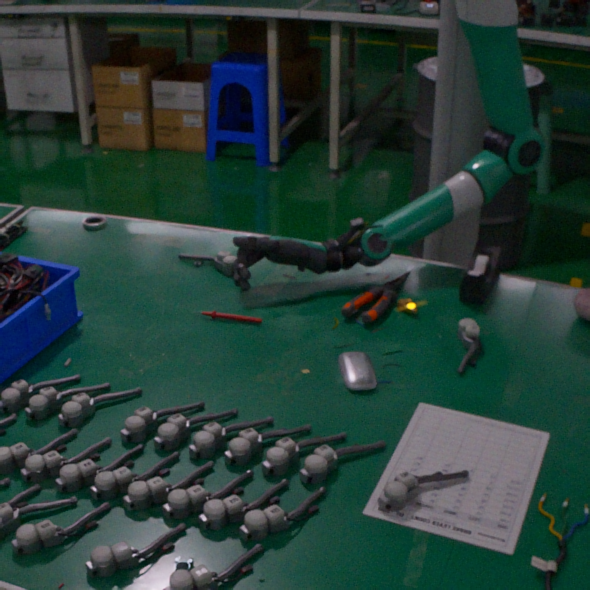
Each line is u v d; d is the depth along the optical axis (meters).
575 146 4.569
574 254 3.605
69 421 1.537
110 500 1.393
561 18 3.511
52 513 1.382
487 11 1.537
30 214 2.254
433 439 1.436
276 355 1.660
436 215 1.788
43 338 1.738
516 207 3.373
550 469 1.360
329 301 1.796
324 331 1.710
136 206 4.256
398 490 1.301
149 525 1.343
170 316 1.798
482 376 1.561
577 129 4.778
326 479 1.387
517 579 1.197
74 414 1.529
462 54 1.756
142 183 4.475
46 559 1.308
